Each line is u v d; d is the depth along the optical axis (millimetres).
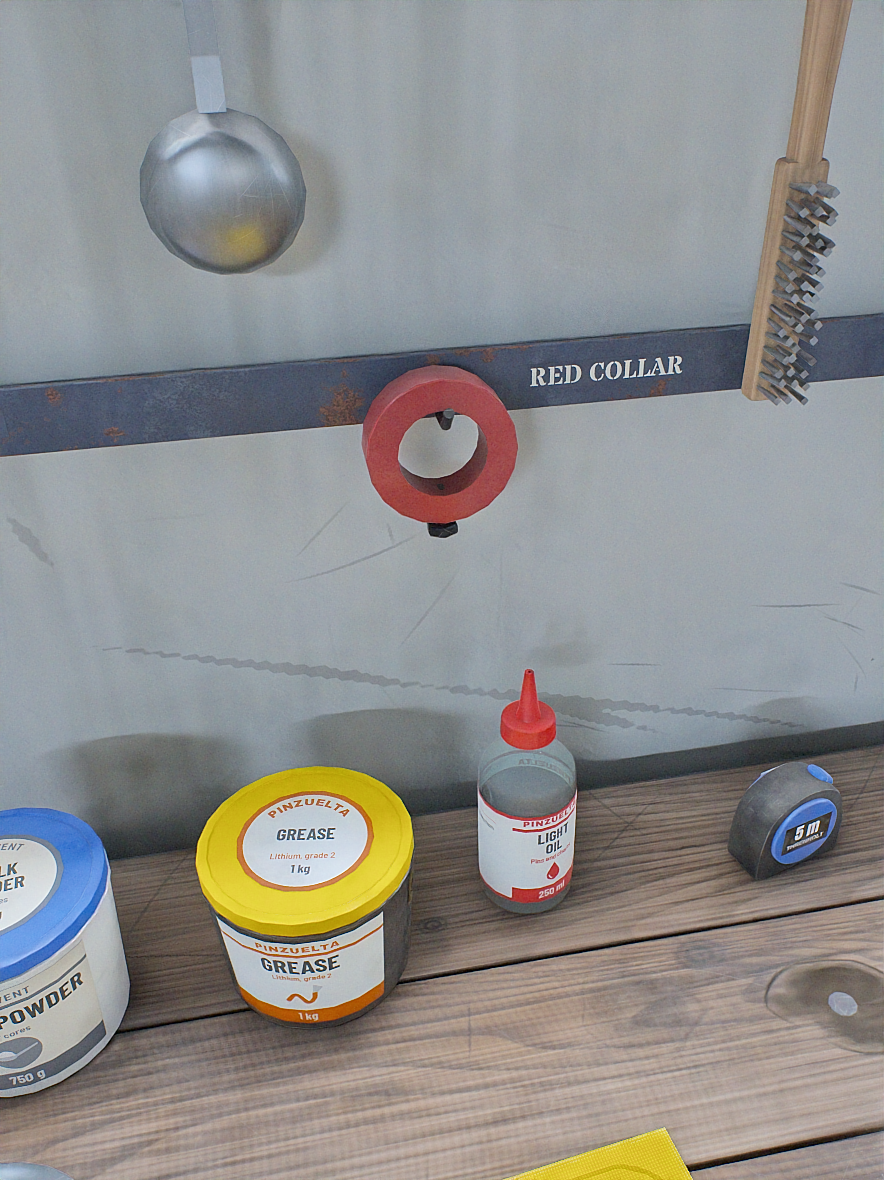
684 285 609
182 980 610
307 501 636
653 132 560
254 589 661
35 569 625
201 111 456
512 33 521
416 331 593
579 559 697
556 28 524
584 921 641
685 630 747
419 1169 509
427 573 679
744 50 547
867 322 611
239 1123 532
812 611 760
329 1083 551
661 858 686
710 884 665
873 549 740
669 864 681
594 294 601
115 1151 521
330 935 531
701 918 641
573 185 566
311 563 659
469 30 517
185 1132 529
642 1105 536
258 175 461
